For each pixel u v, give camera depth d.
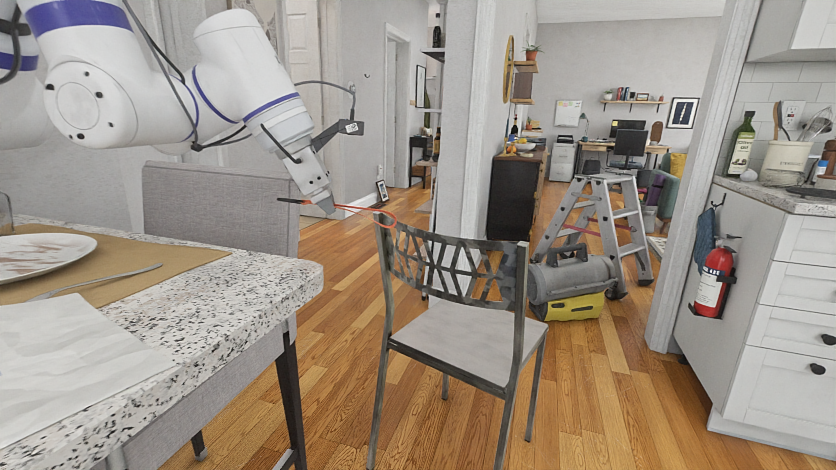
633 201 2.790
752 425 1.475
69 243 0.585
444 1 3.019
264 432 1.432
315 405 1.569
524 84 3.920
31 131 0.742
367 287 2.631
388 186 6.245
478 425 1.499
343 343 1.989
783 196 1.273
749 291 1.362
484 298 0.946
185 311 0.434
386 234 1.084
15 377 0.323
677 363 1.937
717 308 1.505
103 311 0.428
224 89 0.587
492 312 1.370
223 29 0.559
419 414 1.541
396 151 6.007
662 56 6.762
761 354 1.341
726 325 1.483
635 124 6.979
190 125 0.579
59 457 0.264
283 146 0.622
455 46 1.941
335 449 1.371
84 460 0.279
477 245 0.887
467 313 1.359
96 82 0.449
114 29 0.475
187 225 1.000
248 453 1.345
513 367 0.992
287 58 3.053
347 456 1.345
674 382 1.796
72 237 0.595
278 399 1.594
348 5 3.855
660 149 6.543
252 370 0.861
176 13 1.995
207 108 0.599
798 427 1.369
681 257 1.876
